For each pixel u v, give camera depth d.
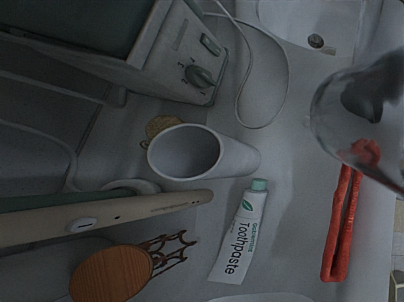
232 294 0.213
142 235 0.197
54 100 0.171
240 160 0.189
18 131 0.155
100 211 0.115
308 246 0.248
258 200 0.214
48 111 0.169
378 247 0.280
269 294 0.357
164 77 0.166
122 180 0.191
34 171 0.166
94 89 0.197
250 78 0.262
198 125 0.154
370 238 0.278
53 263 0.147
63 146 0.165
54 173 0.178
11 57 0.146
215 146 0.209
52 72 0.168
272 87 0.270
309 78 0.291
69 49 0.128
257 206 0.215
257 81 0.265
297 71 0.287
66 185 0.186
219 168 0.159
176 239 0.206
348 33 0.522
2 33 0.118
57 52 0.136
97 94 0.200
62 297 0.157
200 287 0.205
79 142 0.192
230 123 0.244
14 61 0.148
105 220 0.117
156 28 0.152
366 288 0.264
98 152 0.197
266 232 0.235
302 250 0.245
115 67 0.147
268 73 0.272
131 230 0.195
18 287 0.128
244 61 0.264
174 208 0.169
